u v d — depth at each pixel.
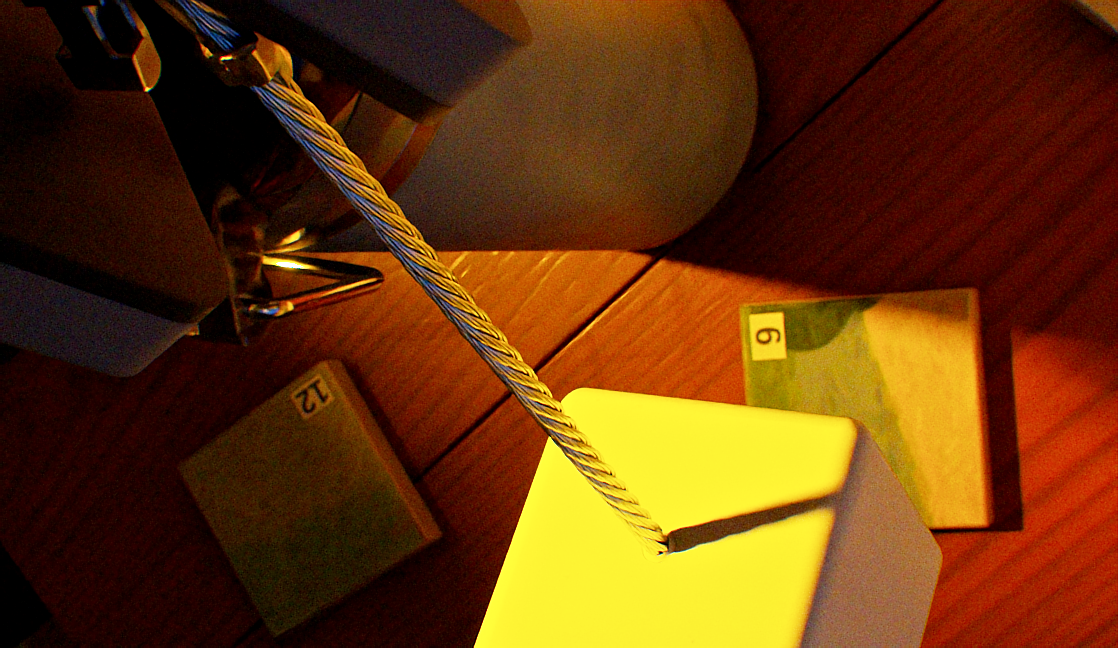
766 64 0.490
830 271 0.486
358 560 0.529
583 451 0.146
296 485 0.536
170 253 0.097
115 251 0.093
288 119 0.112
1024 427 0.468
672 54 0.406
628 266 0.507
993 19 0.467
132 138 0.103
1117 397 0.459
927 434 0.466
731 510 0.161
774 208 0.491
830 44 0.483
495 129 0.326
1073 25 0.460
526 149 0.343
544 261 0.516
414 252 0.124
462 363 0.527
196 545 0.562
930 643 0.479
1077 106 0.460
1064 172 0.462
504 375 0.137
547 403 0.141
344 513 0.530
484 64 0.090
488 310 0.523
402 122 0.294
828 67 0.484
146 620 0.570
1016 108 0.466
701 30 0.433
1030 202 0.465
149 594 0.570
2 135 0.091
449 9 0.086
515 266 0.519
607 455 0.169
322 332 0.543
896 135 0.478
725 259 0.496
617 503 0.153
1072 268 0.462
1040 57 0.463
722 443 0.165
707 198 0.465
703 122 0.431
